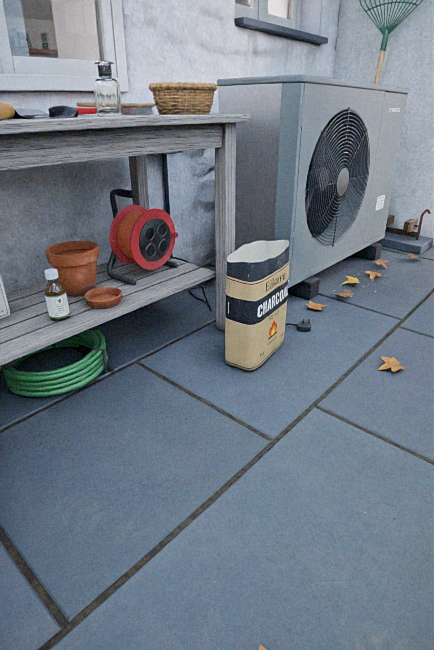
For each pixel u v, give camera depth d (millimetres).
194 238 2028
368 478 904
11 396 1170
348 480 900
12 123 737
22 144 799
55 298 1078
